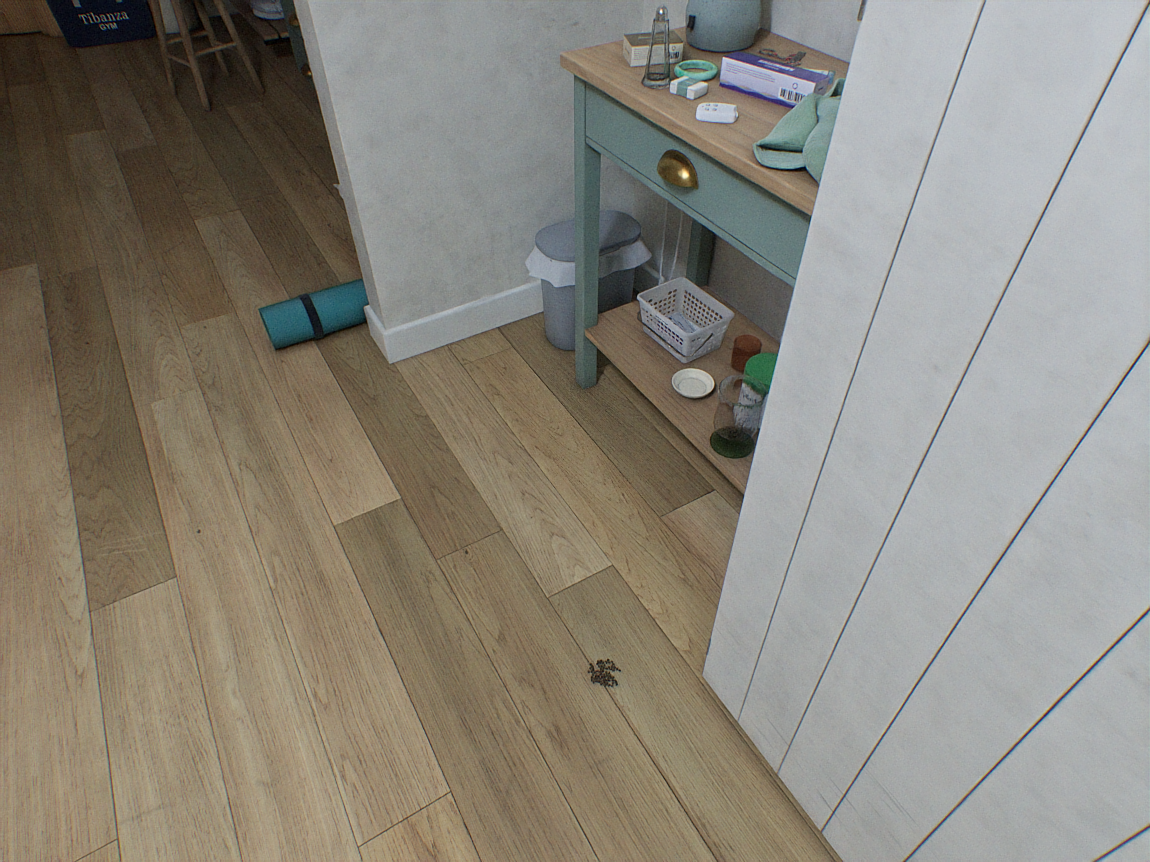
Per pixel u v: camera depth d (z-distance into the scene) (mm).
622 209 2050
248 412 1812
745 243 1119
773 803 1162
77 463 1695
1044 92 478
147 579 1469
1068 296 509
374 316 1933
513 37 1605
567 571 1471
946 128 541
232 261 2306
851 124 610
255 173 2734
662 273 2052
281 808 1164
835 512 809
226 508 1595
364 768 1204
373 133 1574
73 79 3387
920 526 706
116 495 1625
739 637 1119
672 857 1109
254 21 3483
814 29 1334
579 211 1537
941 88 534
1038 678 653
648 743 1228
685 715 1261
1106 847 660
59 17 3580
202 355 1973
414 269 1824
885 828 959
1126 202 460
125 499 1617
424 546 1518
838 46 1304
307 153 2856
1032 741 686
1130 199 458
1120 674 583
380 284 1801
